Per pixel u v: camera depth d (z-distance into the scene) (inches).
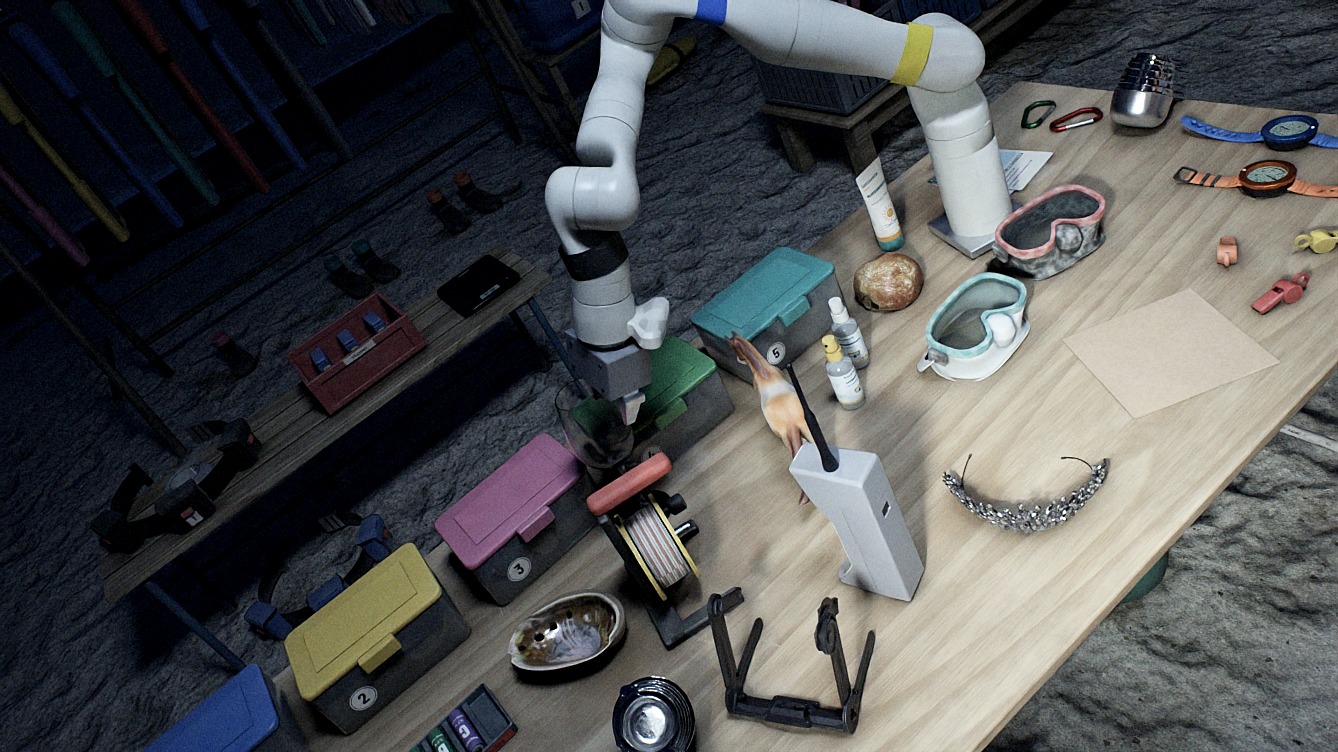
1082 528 39.03
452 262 155.64
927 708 35.80
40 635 118.42
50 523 140.81
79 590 122.94
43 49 122.35
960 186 53.93
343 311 157.72
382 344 95.43
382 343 95.40
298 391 102.34
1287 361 41.33
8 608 126.62
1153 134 57.65
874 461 36.23
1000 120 65.87
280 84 148.40
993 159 53.19
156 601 113.94
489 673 45.75
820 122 117.90
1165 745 58.33
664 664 42.06
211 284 194.58
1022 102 66.54
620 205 39.36
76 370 187.10
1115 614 65.64
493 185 174.96
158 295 202.68
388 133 169.00
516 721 42.93
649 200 144.18
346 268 163.50
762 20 46.77
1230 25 116.93
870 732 35.97
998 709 34.72
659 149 157.38
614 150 40.66
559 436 106.94
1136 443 41.15
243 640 101.65
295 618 98.37
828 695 37.80
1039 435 43.55
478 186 177.61
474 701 44.57
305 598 102.93
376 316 100.59
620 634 42.90
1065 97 64.81
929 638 37.96
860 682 36.99
